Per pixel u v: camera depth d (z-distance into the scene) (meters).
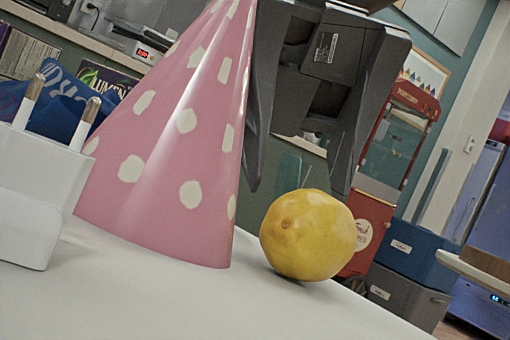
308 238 0.423
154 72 0.391
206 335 0.255
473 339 6.893
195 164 0.374
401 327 0.455
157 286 0.294
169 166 0.369
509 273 1.871
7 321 0.190
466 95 5.557
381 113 4.363
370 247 4.657
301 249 0.423
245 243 0.526
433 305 4.905
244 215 3.718
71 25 3.492
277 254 0.431
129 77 0.593
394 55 0.511
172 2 3.799
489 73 5.559
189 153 0.373
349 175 0.499
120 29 3.382
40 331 0.194
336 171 0.522
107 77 0.610
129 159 0.368
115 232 0.357
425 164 5.614
